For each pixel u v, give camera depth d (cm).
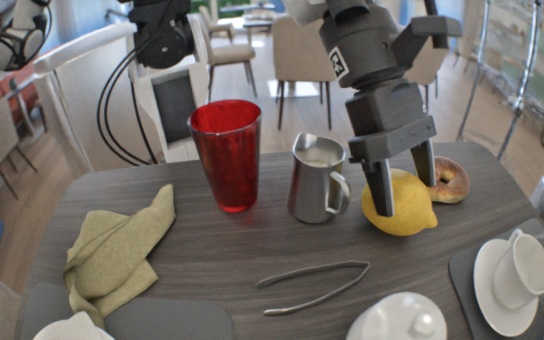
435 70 164.5
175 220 31.5
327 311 22.0
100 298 21.8
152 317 21.2
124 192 35.7
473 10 444.8
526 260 17.2
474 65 460.7
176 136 55.5
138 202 34.0
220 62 205.3
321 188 26.9
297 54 149.8
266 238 29.2
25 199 140.3
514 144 175.3
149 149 59.5
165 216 30.0
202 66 48.6
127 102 132.9
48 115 105.3
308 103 221.8
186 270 26.1
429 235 27.4
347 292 23.4
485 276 19.8
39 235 114.6
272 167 38.7
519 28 304.1
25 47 27.7
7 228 115.4
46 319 18.1
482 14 433.0
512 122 39.3
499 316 15.3
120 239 26.5
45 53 318.5
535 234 22.7
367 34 19.4
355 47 20.3
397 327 13.8
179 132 55.4
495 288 17.5
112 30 103.9
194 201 34.0
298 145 29.3
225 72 299.6
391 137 20.9
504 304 15.5
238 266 26.5
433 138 178.3
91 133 119.0
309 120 198.2
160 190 35.4
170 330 20.3
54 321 18.3
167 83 50.1
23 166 178.2
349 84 24.9
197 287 24.5
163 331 20.1
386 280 23.8
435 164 33.7
